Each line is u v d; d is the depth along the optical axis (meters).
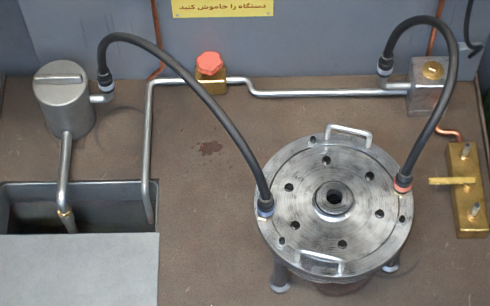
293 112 1.527
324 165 1.316
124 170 1.480
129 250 1.410
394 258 1.352
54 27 1.440
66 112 1.436
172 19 1.426
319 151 1.328
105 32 1.453
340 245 1.251
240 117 1.524
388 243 1.257
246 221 1.433
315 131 1.509
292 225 1.266
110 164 1.486
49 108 1.430
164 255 1.408
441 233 1.418
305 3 1.396
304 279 1.386
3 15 1.477
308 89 1.524
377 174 1.308
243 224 1.431
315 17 1.425
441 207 1.439
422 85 1.441
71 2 1.389
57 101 1.417
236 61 1.523
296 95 1.522
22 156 1.496
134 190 1.497
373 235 1.263
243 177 1.470
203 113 1.529
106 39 1.304
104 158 1.491
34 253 1.410
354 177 1.306
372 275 1.387
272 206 1.247
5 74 1.563
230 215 1.439
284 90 1.522
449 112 1.522
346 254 1.250
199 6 1.399
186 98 1.544
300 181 1.305
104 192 1.502
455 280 1.381
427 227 1.423
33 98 1.549
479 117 1.514
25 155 1.496
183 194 1.458
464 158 1.439
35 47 1.485
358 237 1.262
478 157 1.448
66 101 1.417
